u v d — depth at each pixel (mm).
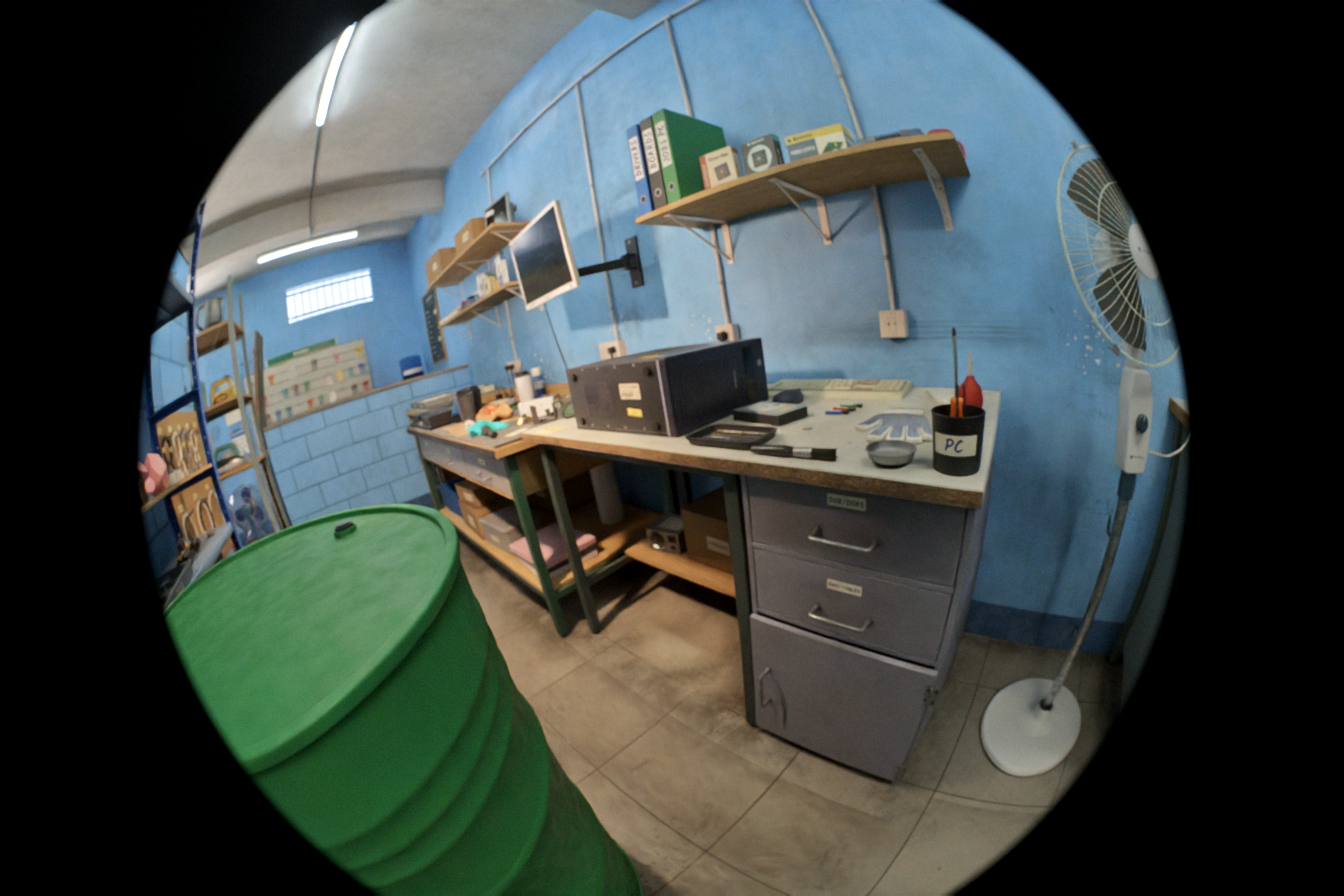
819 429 829
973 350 929
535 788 376
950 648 659
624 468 2220
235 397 1266
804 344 1308
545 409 1659
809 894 491
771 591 834
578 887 363
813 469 638
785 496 741
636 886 570
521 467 1434
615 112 1480
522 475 1439
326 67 832
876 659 668
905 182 889
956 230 845
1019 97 492
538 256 1438
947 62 593
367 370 4046
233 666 194
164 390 696
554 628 1632
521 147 2015
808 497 707
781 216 1200
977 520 569
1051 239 647
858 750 753
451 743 269
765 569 828
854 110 873
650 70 1274
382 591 335
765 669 891
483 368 3199
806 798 766
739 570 883
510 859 278
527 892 277
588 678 1332
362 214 2512
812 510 708
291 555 437
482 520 1946
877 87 796
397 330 4255
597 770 955
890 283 1025
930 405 867
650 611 1666
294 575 376
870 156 722
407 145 2138
